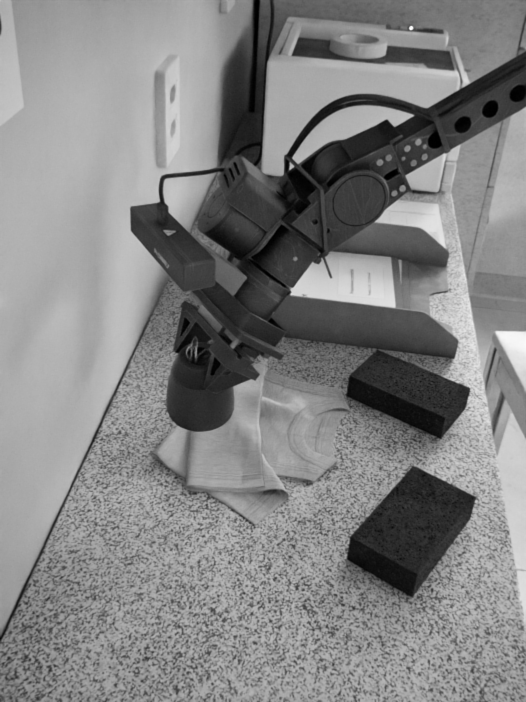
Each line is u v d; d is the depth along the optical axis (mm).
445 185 1488
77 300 778
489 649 690
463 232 2016
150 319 1093
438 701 647
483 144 1886
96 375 875
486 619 716
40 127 634
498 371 1118
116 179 864
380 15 1756
